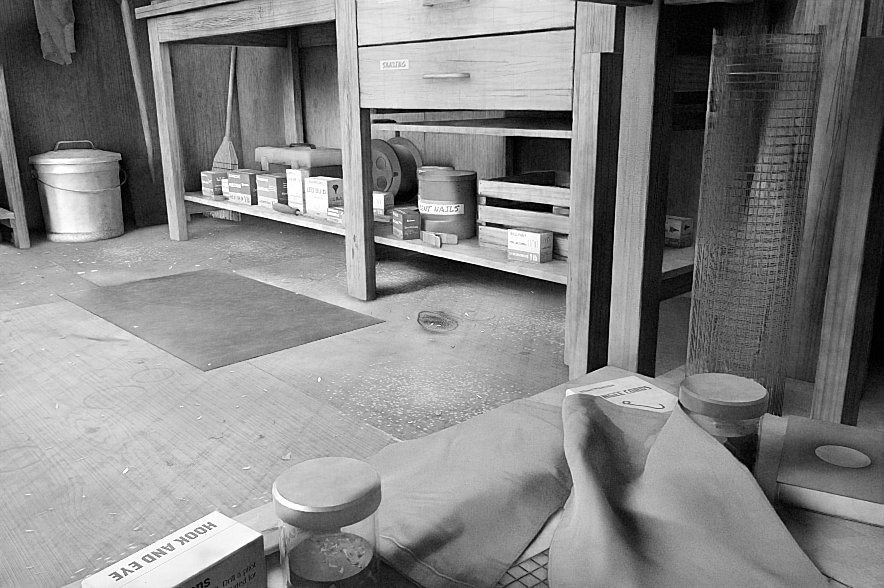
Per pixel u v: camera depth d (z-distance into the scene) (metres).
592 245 1.216
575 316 1.268
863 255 0.917
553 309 2.012
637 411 0.792
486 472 0.650
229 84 3.437
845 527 0.608
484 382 1.513
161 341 1.775
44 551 0.970
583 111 1.180
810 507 0.630
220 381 1.535
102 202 3.026
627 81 0.880
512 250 1.779
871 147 0.888
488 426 0.771
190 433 1.301
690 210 2.016
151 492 1.110
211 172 2.950
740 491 0.608
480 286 2.259
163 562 0.455
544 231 1.744
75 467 1.188
